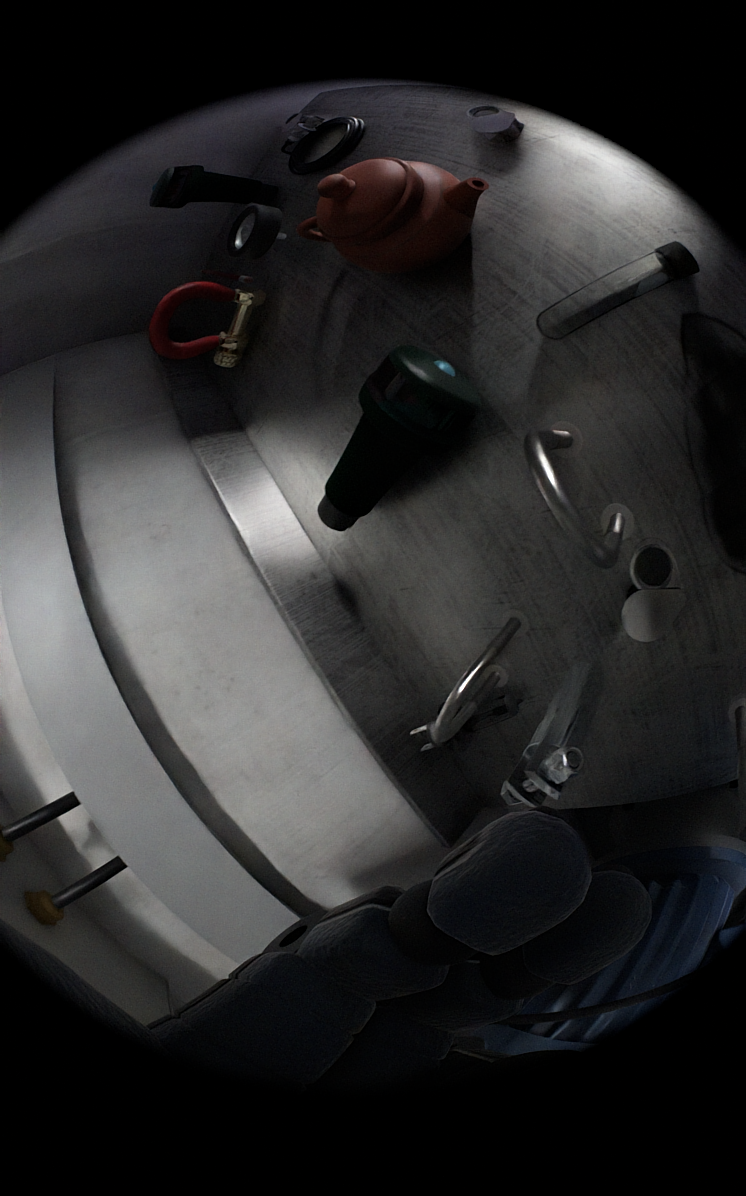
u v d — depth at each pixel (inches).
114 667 7.76
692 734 4.59
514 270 3.93
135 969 2.60
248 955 4.35
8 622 4.87
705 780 4.21
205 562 10.53
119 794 5.17
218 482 11.16
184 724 8.29
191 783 7.65
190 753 8.03
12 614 5.01
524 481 6.21
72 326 8.33
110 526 9.05
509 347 5.04
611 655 6.02
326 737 10.32
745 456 2.45
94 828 5.35
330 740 10.35
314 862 8.20
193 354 9.04
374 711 10.86
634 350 3.32
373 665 11.53
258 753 9.05
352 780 10.10
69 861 4.21
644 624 4.81
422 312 5.80
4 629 5.81
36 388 6.59
